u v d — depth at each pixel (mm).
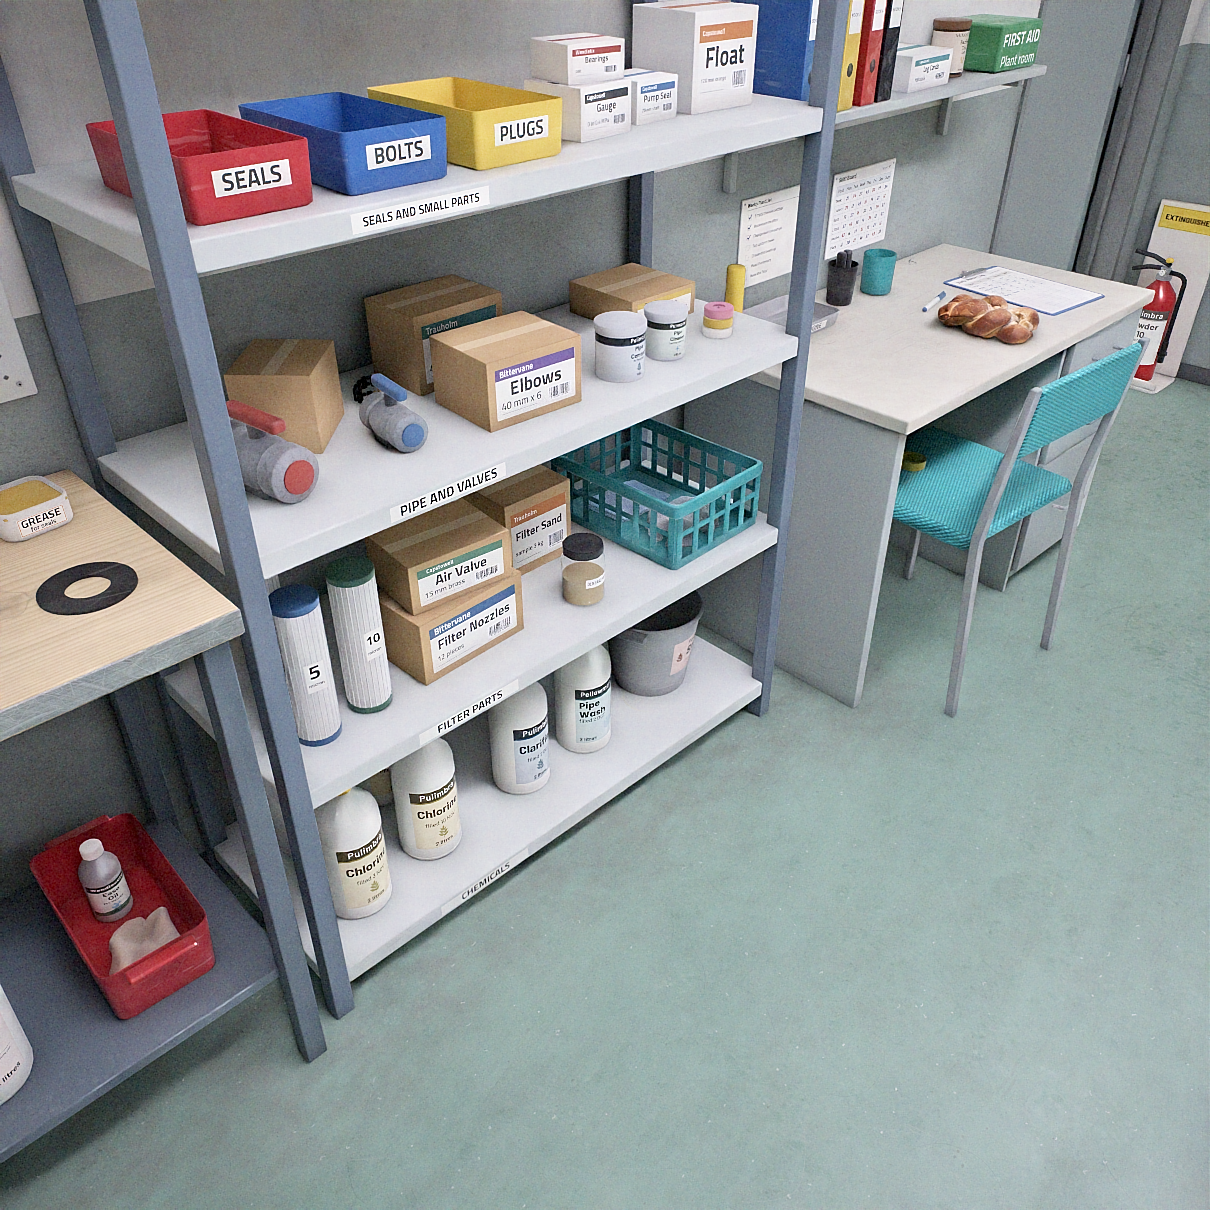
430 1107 1670
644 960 1893
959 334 2423
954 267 2834
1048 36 3768
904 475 2457
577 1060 1735
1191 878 2053
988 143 2985
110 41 975
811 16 1958
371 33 1611
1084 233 3972
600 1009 1812
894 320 2501
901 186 2770
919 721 2428
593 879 2045
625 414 1684
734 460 2143
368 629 1599
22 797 1719
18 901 1729
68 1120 1658
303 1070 1722
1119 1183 1580
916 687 2530
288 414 1510
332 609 1587
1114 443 3614
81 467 1568
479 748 2204
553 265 2046
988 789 2248
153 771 1814
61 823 1789
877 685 2536
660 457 2522
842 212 2627
